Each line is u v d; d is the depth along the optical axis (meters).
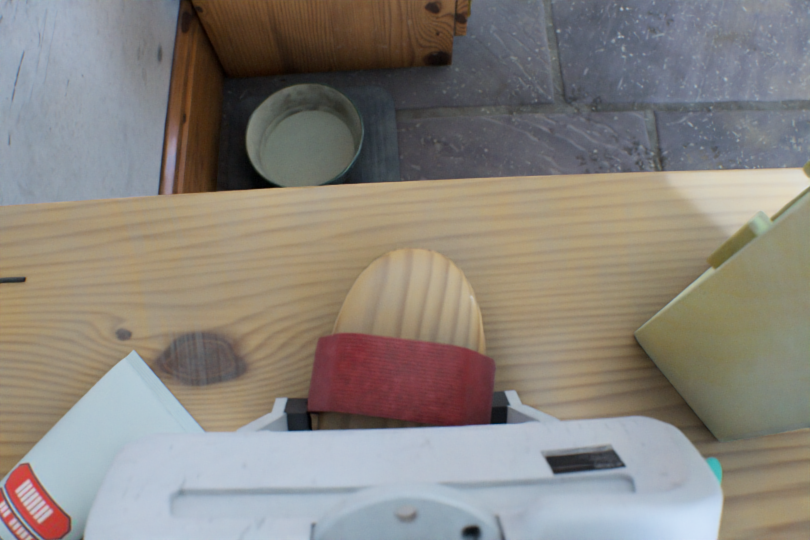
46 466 0.283
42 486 0.278
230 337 0.324
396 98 1.082
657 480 0.199
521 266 0.330
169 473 0.210
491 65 1.097
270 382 0.316
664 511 0.173
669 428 0.229
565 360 0.315
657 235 0.333
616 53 1.098
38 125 0.562
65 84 0.610
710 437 0.302
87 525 0.185
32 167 0.551
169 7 0.897
